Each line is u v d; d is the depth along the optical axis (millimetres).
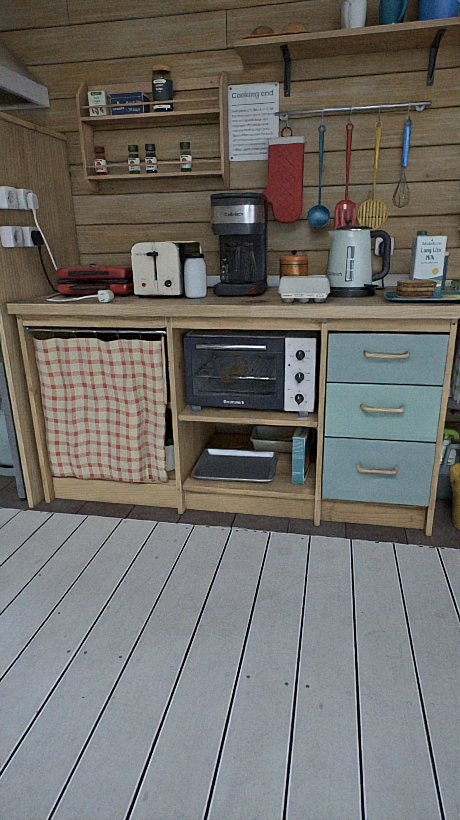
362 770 988
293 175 1883
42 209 1934
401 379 1560
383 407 1599
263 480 1845
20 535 1784
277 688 1164
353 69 1811
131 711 1117
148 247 1718
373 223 1892
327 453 1686
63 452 1934
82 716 1108
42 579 1552
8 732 1079
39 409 1894
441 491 1950
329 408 1634
